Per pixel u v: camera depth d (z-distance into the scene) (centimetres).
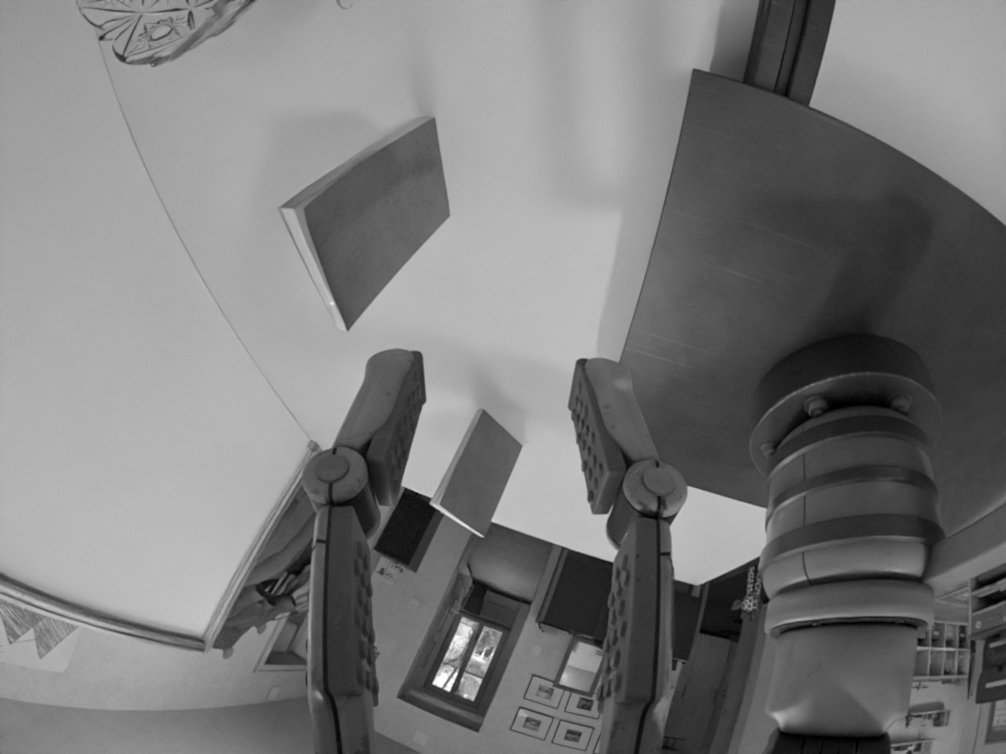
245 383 92.0
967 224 13.9
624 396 8.7
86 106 30.9
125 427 59.4
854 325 25.0
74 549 47.5
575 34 21.6
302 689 261.4
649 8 18.2
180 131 39.3
